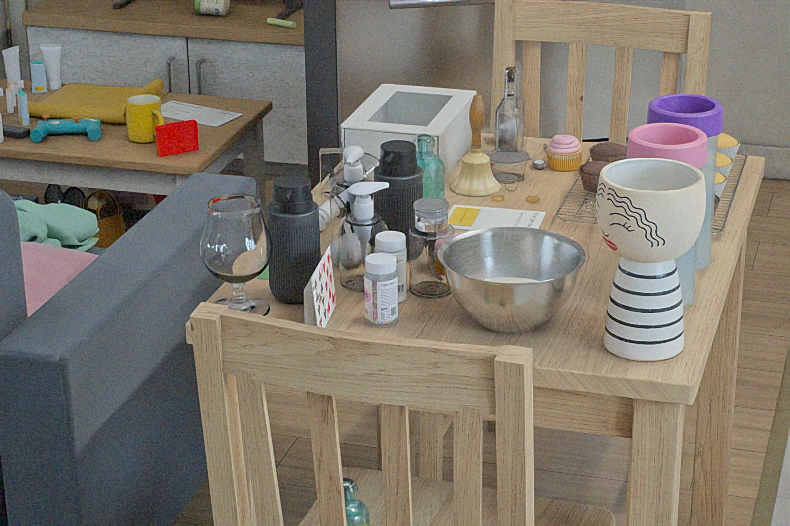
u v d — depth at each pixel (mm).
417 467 3616
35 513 2871
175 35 5047
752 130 5106
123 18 5091
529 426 2030
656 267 2317
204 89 5110
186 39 5069
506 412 2009
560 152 3003
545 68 3851
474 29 3792
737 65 5047
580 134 3450
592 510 2575
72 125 4225
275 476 2176
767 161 5113
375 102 3088
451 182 2976
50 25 5148
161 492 3159
